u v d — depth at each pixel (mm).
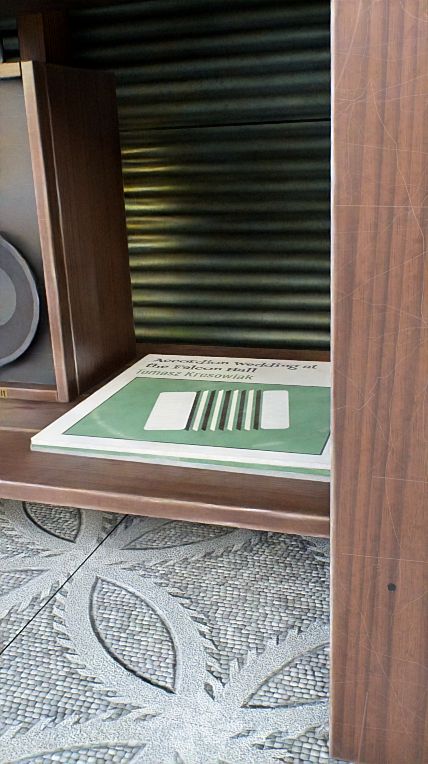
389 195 472
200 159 1245
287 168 1199
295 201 1211
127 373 955
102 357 974
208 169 1240
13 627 813
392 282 487
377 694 587
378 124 461
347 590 567
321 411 792
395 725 590
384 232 479
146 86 1231
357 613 570
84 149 898
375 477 532
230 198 1247
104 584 886
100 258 953
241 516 626
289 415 785
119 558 940
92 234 929
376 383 511
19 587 888
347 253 491
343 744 612
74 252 890
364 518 545
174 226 1287
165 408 823
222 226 1259
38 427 827
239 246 1260
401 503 532
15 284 895
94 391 939
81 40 1246
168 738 651
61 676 734
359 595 565
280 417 780
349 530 551
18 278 883
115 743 648
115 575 903
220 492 654
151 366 980
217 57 1181
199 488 663
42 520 1045
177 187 1265
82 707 692
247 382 897
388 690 582
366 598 564
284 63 1154
